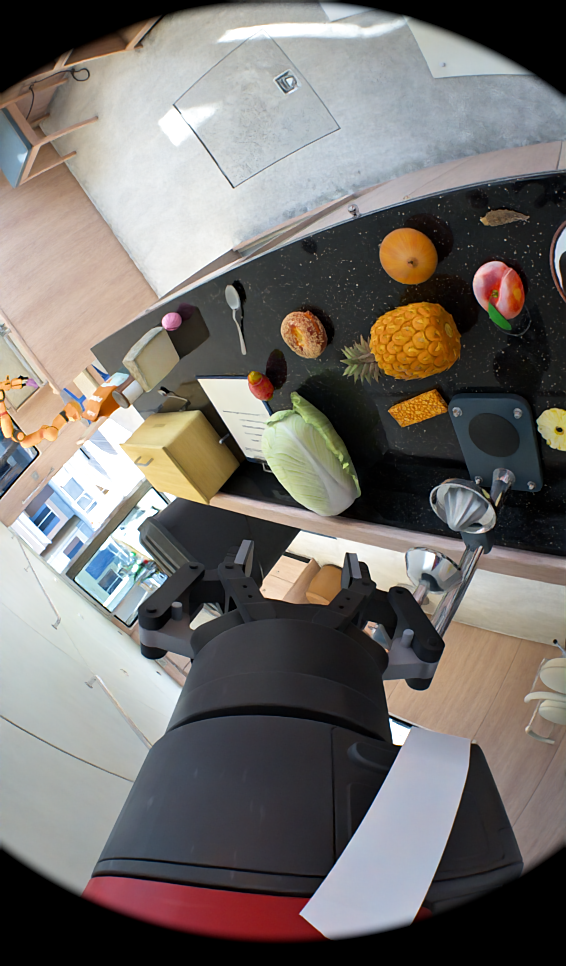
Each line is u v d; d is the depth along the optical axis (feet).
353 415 2.861
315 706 0.327
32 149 4.419
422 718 9.695
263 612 0.571
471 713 9.027
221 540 6.549
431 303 1.761
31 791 1.710
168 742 0.297
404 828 0.189
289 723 0.293
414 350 1.728
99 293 7.541
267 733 0.281
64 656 5.816
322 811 0.208
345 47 2.656
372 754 0.270
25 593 7.504
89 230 7.123
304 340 2.443
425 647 0.549
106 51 3.043
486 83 2.272
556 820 5.275
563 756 6.548
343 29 2.433
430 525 2.775
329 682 0.365
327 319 2.349
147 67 3.761
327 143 3.936
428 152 3.378
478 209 1.334
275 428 2.881
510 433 2.031
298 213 5.032
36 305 6.701
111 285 7.684
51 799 1.802
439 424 2.422
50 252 6.670
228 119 4.221
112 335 4.128
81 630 9.349
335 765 0.255
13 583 7.270
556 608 7.862
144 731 5.258
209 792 0.222
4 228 5.873
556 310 1.436
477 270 1.505
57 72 3.930
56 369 7.180
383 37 2.343
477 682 9.615
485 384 1.997
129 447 4.561
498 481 2.231
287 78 3.399
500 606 9.330
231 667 0.387
